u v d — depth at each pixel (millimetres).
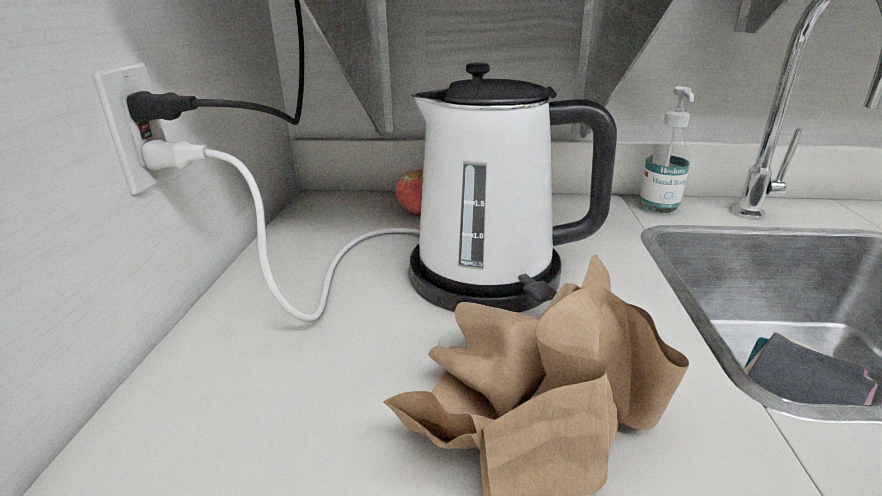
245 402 398
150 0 462
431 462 345
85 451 352
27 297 340
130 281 448
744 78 729
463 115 439
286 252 634
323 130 817
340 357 447
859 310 692
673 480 327
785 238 669
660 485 324
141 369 433
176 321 521
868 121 743
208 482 330
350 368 434
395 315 506
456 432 326
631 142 763
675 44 714
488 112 432
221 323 496
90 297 400
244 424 377
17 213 331
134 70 437
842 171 754
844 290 695
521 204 469
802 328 712
